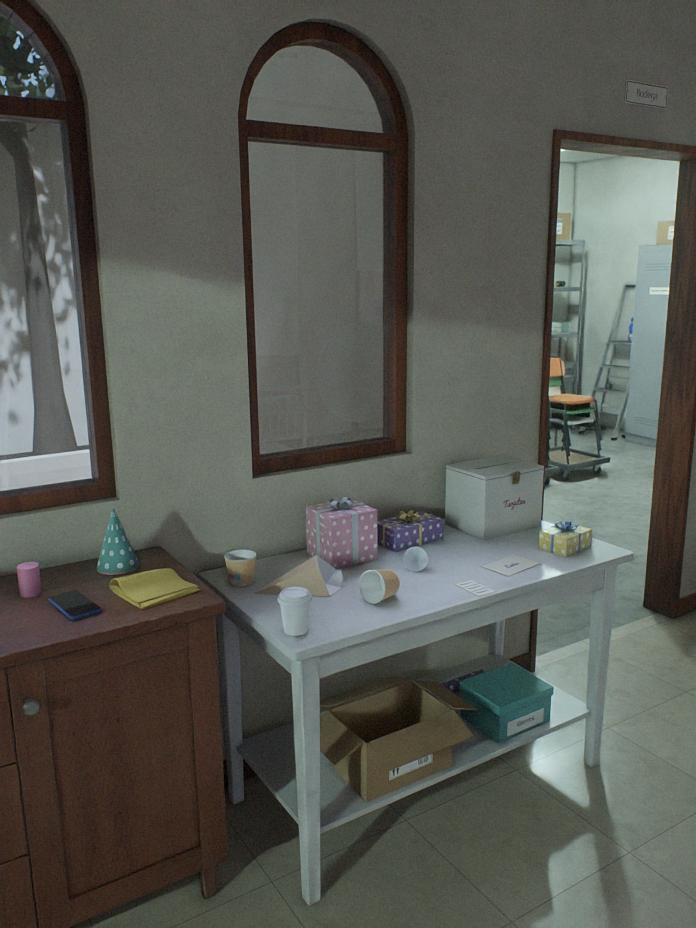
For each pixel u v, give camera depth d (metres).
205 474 2.271
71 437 5.530
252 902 2.045
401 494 2.673
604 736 2.756
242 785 2.428
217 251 2.162
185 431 2.213
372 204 3.182
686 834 2.273
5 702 1.633
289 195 3.749
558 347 8.411
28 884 1.737
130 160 1.994
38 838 1.729
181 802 1.918
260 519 2.398
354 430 3.531
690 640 3.463
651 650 3.376
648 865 2.156
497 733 2.381
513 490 2.576
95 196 1.967
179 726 1.874
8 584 1.960
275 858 2.198
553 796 2.444
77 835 1.787
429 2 2.367
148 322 2.098
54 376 5.390
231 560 2.159
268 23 2.116
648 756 2.640
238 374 2.266
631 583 4.102
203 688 1.880
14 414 5.612
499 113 2.586
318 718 1.922
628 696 3.014
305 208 3.638
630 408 7.406
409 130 2.445
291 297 3.867
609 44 2.786
